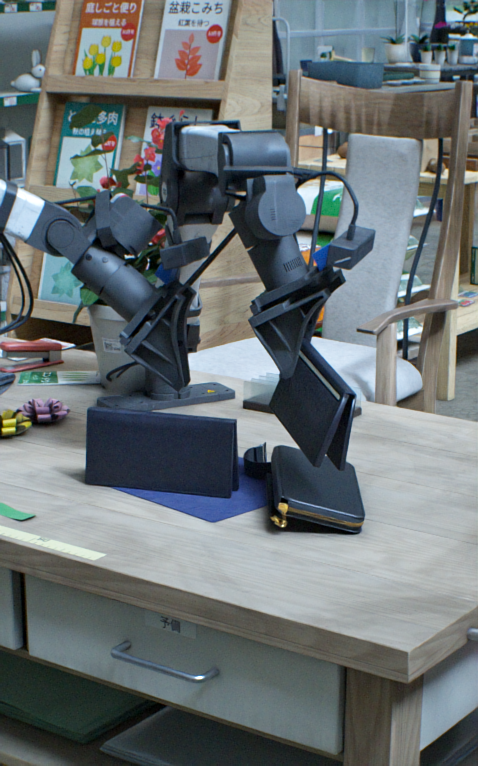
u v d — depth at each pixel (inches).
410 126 145.20
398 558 69.48
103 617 70.40
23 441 85.82
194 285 87.39
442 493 77.86
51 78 169.14
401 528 73.10
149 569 68.12
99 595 69.00
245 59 157.48
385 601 64.88
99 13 167.37
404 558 69.49
